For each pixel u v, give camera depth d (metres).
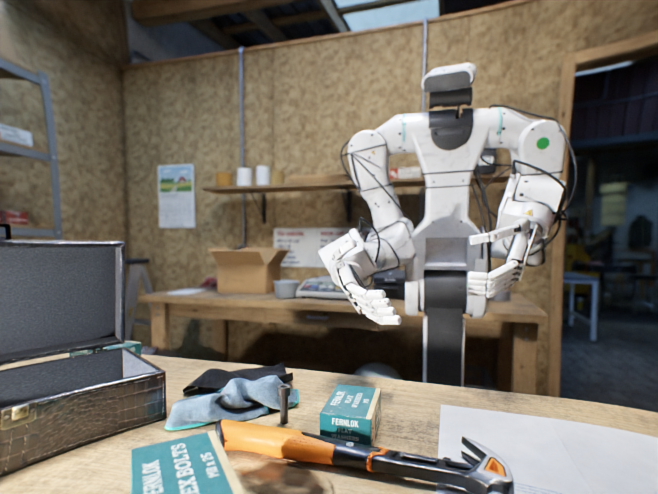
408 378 2.490
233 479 0.340
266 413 0.590
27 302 0.629
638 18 2.077
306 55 2.560
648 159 10.792
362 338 2.561
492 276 0.686
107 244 0.665
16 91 2.345
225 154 2.771
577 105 5.725
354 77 2.478
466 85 1.011
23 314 0.628
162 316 2.197
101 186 2.825
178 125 2.866
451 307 1.125
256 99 2.678
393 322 0.657
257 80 2.668
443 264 1.119
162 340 2.207
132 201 3.022
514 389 1.693
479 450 0.448
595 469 0.466
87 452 0.496
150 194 2.971
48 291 0.644
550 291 2.222
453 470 0.413
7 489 0.448
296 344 2.700
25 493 0.436
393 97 2.417
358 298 0.678
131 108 2.974
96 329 0.699
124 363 0.690
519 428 0.552
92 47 2.775
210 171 2.813
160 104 2.899
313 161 2.587
